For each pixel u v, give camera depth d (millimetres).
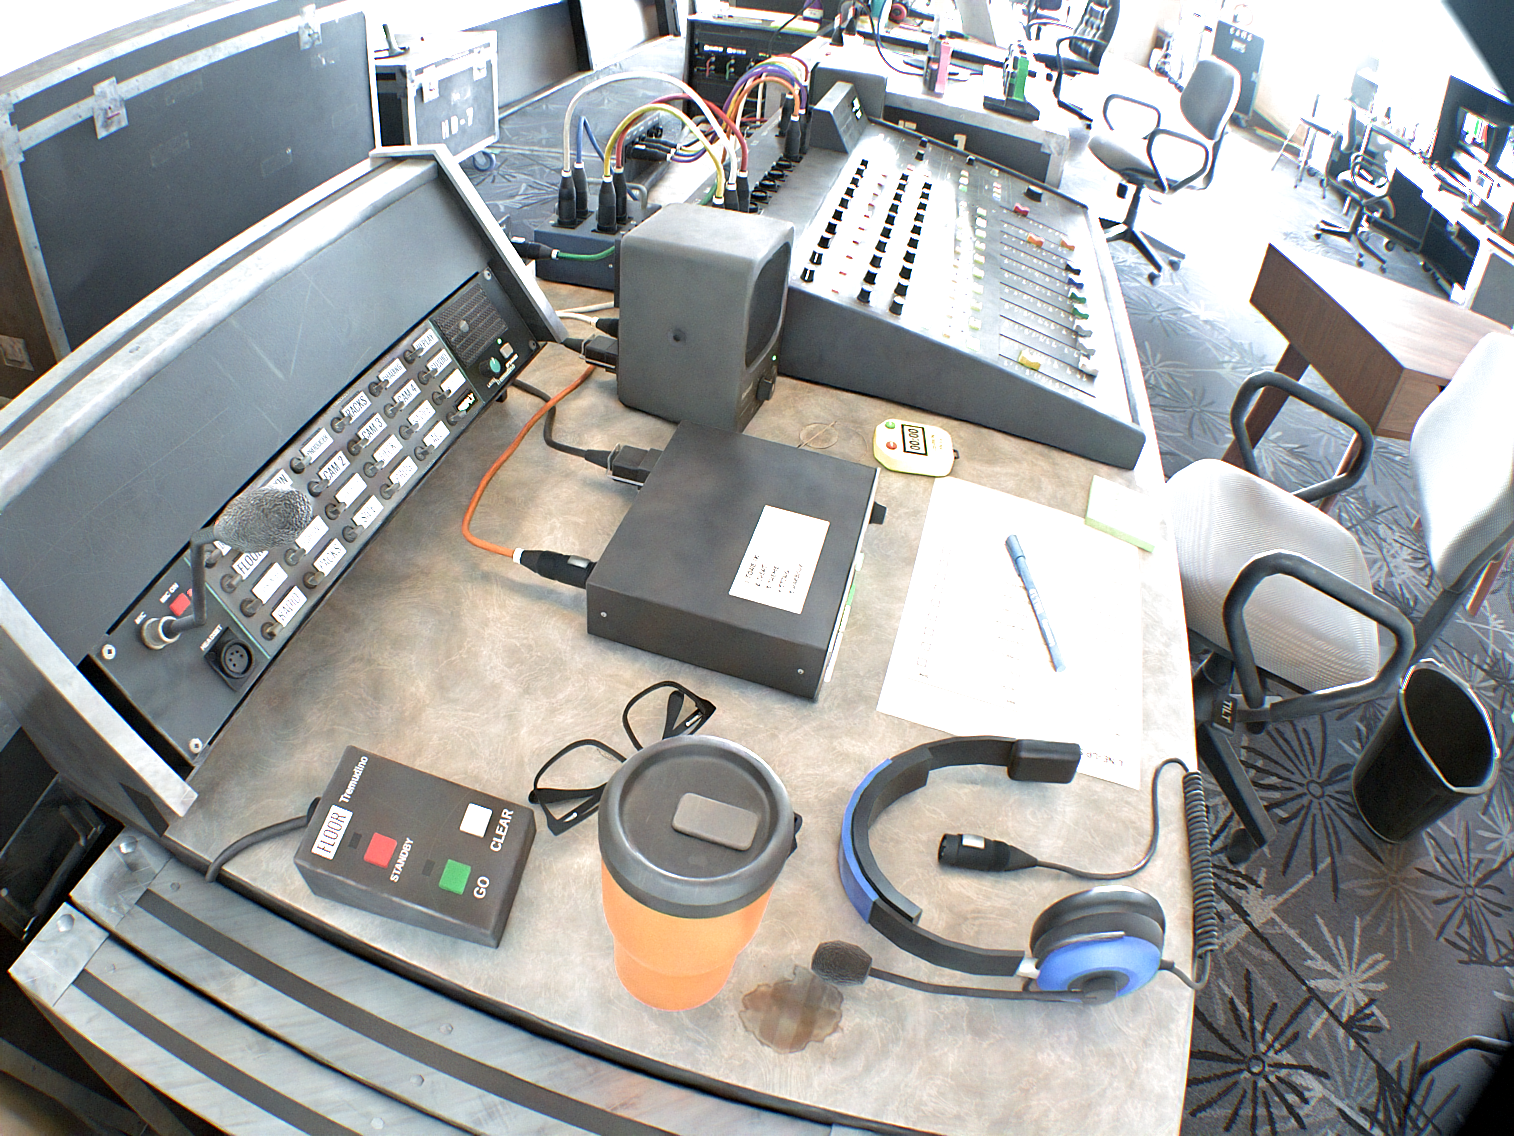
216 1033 438
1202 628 1045
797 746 589
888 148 1270
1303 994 1071
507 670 630
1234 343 2746
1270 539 1135
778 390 897
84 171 1612
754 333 809
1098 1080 409
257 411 539
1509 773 1333
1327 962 1105
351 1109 415
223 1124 390
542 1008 455
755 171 1106
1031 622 672
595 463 761
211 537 356
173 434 485
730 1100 430
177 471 485
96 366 468
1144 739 589
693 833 355
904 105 1506
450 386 686
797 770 575
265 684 611
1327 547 1128
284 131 2232
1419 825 1173
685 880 333
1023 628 668
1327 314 1318
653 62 5205
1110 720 601
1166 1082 400
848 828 509
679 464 709
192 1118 644
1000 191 1245
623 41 5376
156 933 471
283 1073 426
